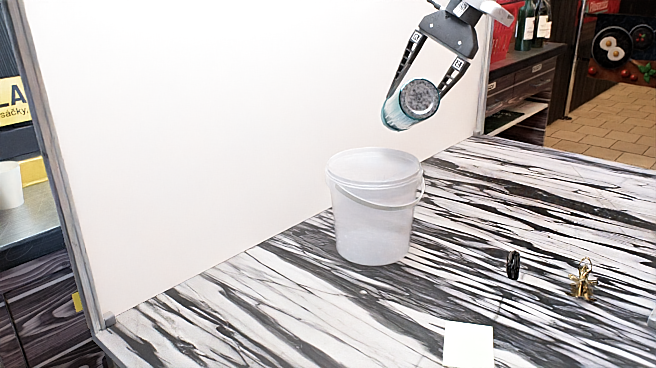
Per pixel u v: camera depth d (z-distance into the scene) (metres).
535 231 1.137
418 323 0.868
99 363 1.143
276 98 1.051
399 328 0.858
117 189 0.849
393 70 1.315
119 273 0.892
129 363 0.802
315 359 0.798
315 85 1.123
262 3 0.964
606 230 1.132
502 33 2.175
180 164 0.925
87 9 0.743
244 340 0.842
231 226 1.052
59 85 0.742
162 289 0.967
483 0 0.883
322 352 0.812
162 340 0.848
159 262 0.947
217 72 0.931
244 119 1.005
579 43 4.007
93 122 0.792
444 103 1.542
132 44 0.804
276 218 1.142
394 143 1.404
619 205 1.238
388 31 1.259
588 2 5.009
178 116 0.897
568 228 1.144
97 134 0.801
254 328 0.869
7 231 0.951
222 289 0.973
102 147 0.812
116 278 0.891
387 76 1.303
